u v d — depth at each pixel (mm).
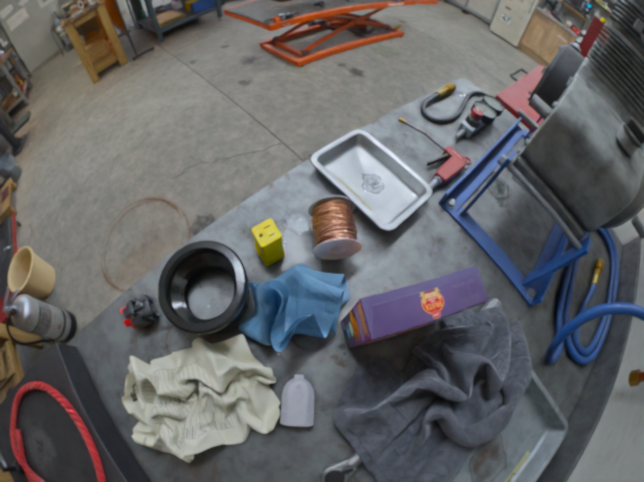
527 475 233
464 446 238
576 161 210
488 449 276
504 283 374
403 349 341
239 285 312
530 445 268
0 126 1452
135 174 1565
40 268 1126
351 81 1926
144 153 1635
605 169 179
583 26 1662
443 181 425
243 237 399
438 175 426
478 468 265
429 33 2498
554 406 258
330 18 1847
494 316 321
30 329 848
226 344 329
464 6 3188
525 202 437
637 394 164
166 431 274
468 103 547
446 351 304
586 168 202
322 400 317
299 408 294
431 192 401
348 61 2059
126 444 278
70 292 1256
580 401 280
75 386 259
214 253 345
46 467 197
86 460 217
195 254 342
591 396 261
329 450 291
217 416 303
